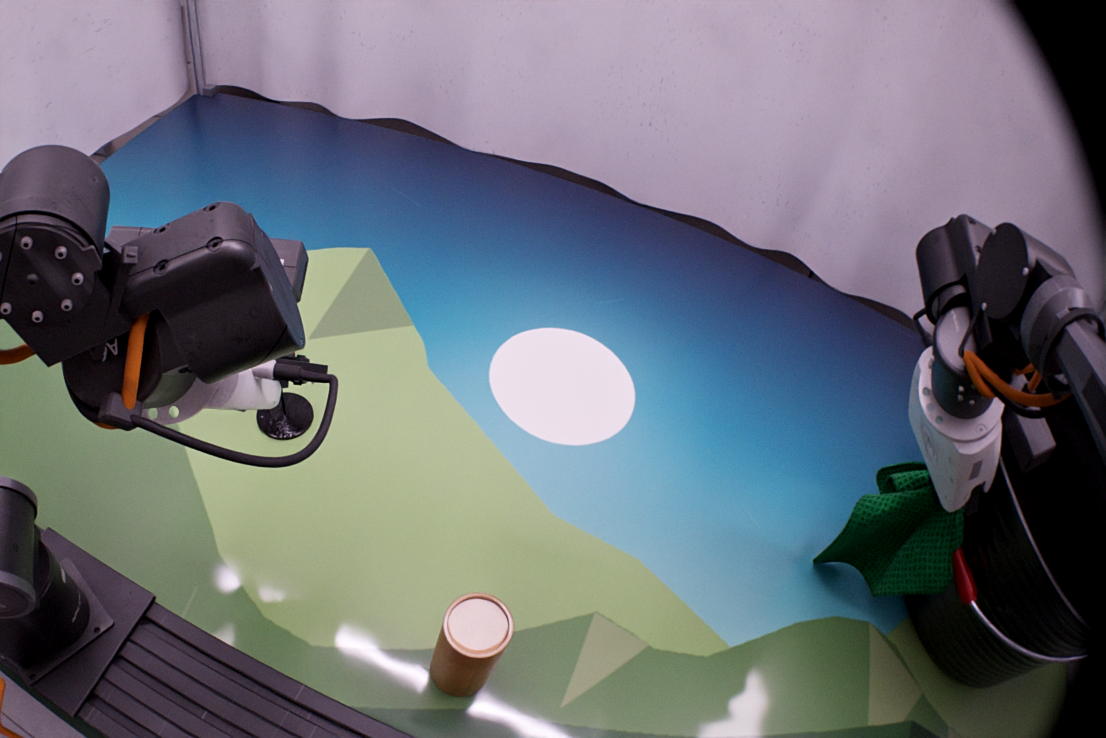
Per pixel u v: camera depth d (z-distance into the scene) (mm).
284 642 567
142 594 542
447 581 603
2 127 829
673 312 817
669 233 919
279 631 573
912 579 464
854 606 562
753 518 634
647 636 564
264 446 691
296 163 1006
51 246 236
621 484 663
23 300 251
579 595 592
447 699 536
